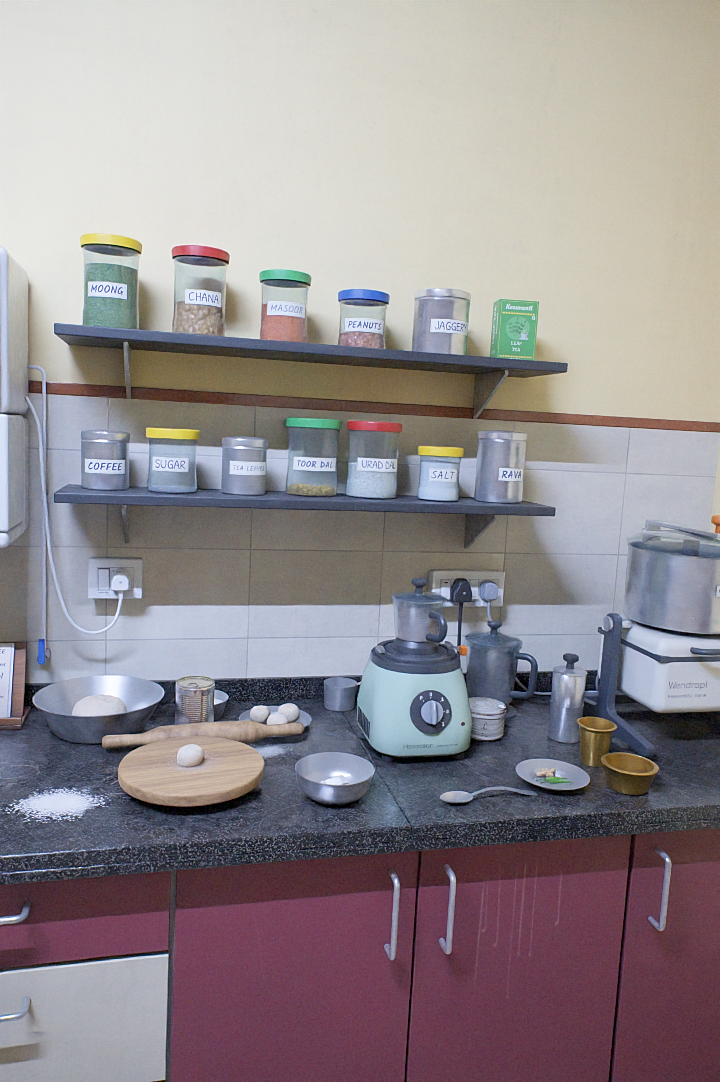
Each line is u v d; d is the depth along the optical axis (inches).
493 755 60.99
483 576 72.81
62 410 63.95
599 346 74.36
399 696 58.30
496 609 75.25
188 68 63.00
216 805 50.72
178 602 68.16
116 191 62.96
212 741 56.89
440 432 71.61
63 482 64.70
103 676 66.54
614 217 73.00
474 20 67.69
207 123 63.85
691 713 73.13
